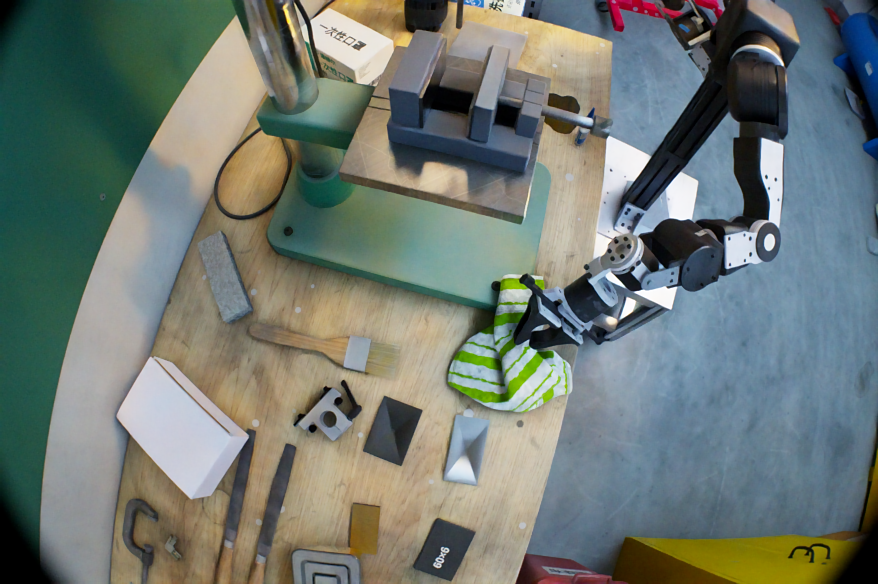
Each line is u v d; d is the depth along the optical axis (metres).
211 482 0.567
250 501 0.594
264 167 0.786
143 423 0.561
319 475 0.615
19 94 0.268
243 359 0.670
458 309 0.707
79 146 0.388
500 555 0.579
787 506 1.321
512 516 0.601
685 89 2.016
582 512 1.370
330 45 0.781
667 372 1.541
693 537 1.313
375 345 0.674
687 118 0.804
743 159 0.545
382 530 0.590
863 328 1.593
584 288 0.568
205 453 0.551
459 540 0.582
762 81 0.483
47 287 0.380
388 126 0.464
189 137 0.656
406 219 0.712
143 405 0.571
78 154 0.391
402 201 0.722
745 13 0.507
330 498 0.604
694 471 1.408
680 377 1.534
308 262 0.722
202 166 0.720
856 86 2.259
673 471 1.412
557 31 0.924
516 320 0.665
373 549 0.574
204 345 0.675
